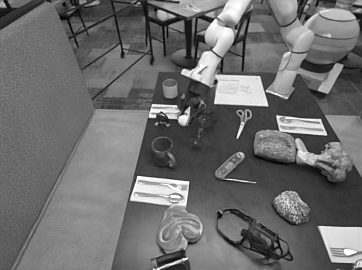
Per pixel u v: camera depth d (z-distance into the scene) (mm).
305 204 747
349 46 2044
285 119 1064
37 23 1005
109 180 1204
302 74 2320
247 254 662
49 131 1101
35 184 1015
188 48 2892
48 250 959
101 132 1463
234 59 2991
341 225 714
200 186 827
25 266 917
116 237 992
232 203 777
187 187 820
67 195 1144
